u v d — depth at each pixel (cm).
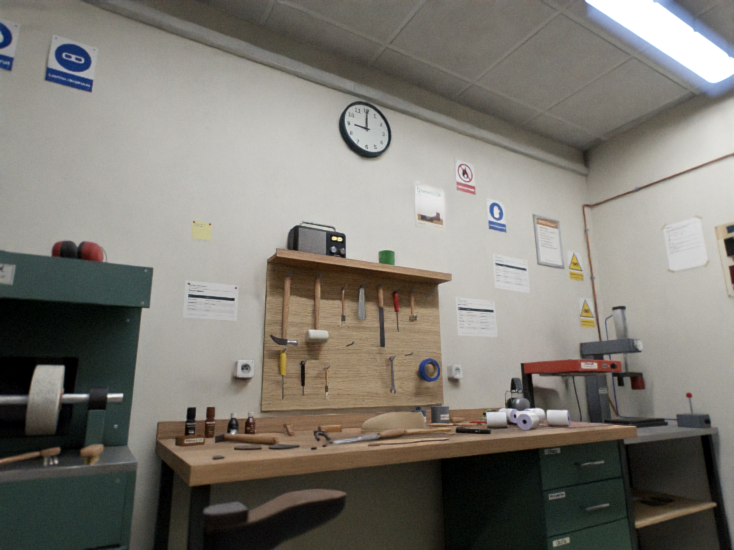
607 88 272.5
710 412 257.0
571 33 229.7
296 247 198.2
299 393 193.2
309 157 222.1
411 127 260.9
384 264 215.5
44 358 125.1
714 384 256.8
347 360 207.8
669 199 288.5
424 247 247.3
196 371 176.1
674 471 269.4
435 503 217.7
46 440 135.9
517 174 300.9
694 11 217.0
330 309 208.8
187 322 178.1
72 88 174.6
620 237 313.6
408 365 224.1
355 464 126.3
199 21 207.4
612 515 182.8
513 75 260.2
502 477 182.9
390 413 188.7
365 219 231.3
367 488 201.8
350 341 210.6
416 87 269.7
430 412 224.2
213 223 191.4
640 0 200.9
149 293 131.3
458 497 203.0
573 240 317.2
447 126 273.3
